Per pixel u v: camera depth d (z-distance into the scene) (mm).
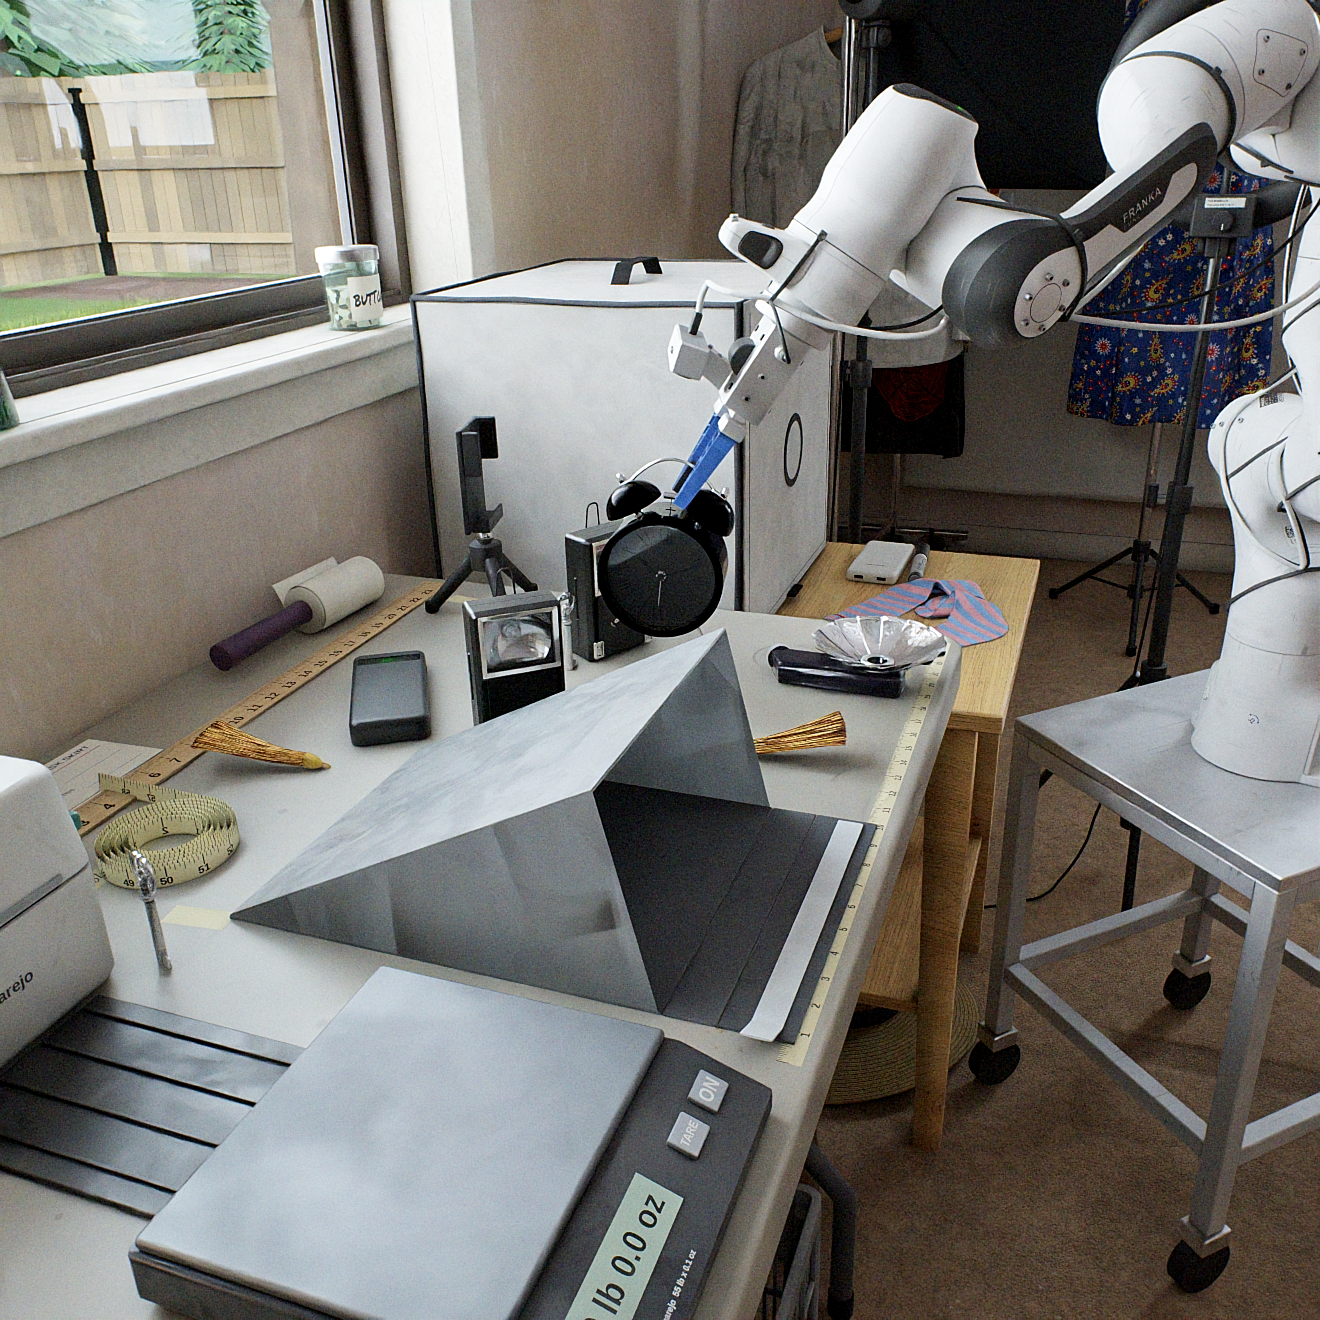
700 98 2364
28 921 660
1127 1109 1599
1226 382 2793
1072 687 2796
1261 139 1078
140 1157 597
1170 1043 1711
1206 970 1747
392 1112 571
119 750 1005
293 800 926
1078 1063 1679
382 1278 488
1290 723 1272
